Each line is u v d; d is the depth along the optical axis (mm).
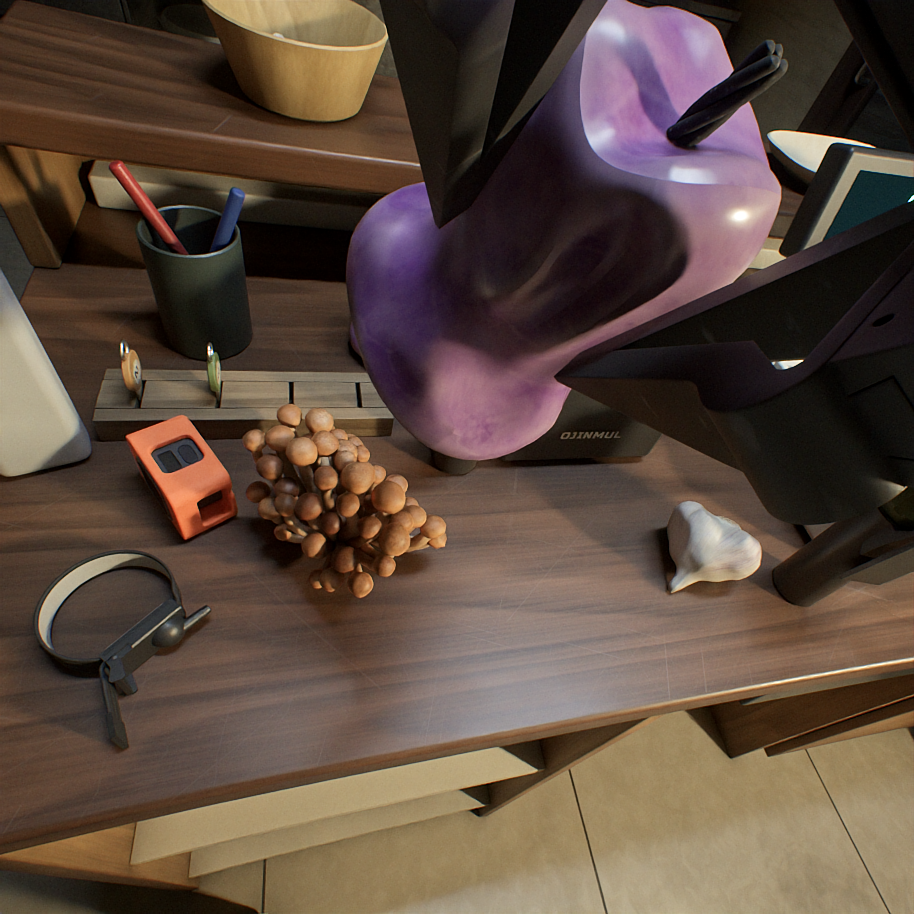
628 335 124
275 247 562
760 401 66
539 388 172
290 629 335
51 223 464
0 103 379
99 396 381
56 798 266
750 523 474
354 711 315
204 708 300
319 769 295
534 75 97
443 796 1005
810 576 407
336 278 553
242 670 316
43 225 450
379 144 468
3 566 322
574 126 106
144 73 449
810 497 70
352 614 349
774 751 1178
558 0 88
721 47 118
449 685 336
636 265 113
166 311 416
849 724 1011
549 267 119
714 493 486
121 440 387
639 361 105
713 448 93
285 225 587
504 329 147
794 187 630
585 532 429
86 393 406
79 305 456
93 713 288
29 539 334
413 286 158
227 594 340
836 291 91
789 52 2252
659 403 98
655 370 96
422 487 421
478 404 174
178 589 324
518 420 180
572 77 104
